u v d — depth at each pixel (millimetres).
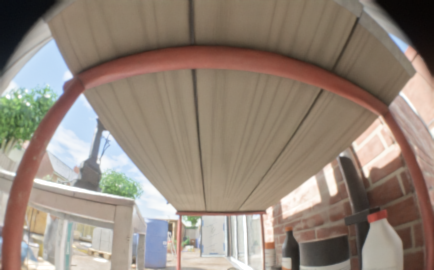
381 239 142
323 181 578
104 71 131
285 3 77
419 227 117
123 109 235
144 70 146
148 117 264
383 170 263
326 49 121
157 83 196
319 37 107
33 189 161
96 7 55
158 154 388
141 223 429
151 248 2194
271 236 1168
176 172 491
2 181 104
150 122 277
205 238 4834
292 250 494
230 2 88
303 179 552
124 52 135
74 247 2218
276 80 192
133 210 255
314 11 74
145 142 337
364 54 97
